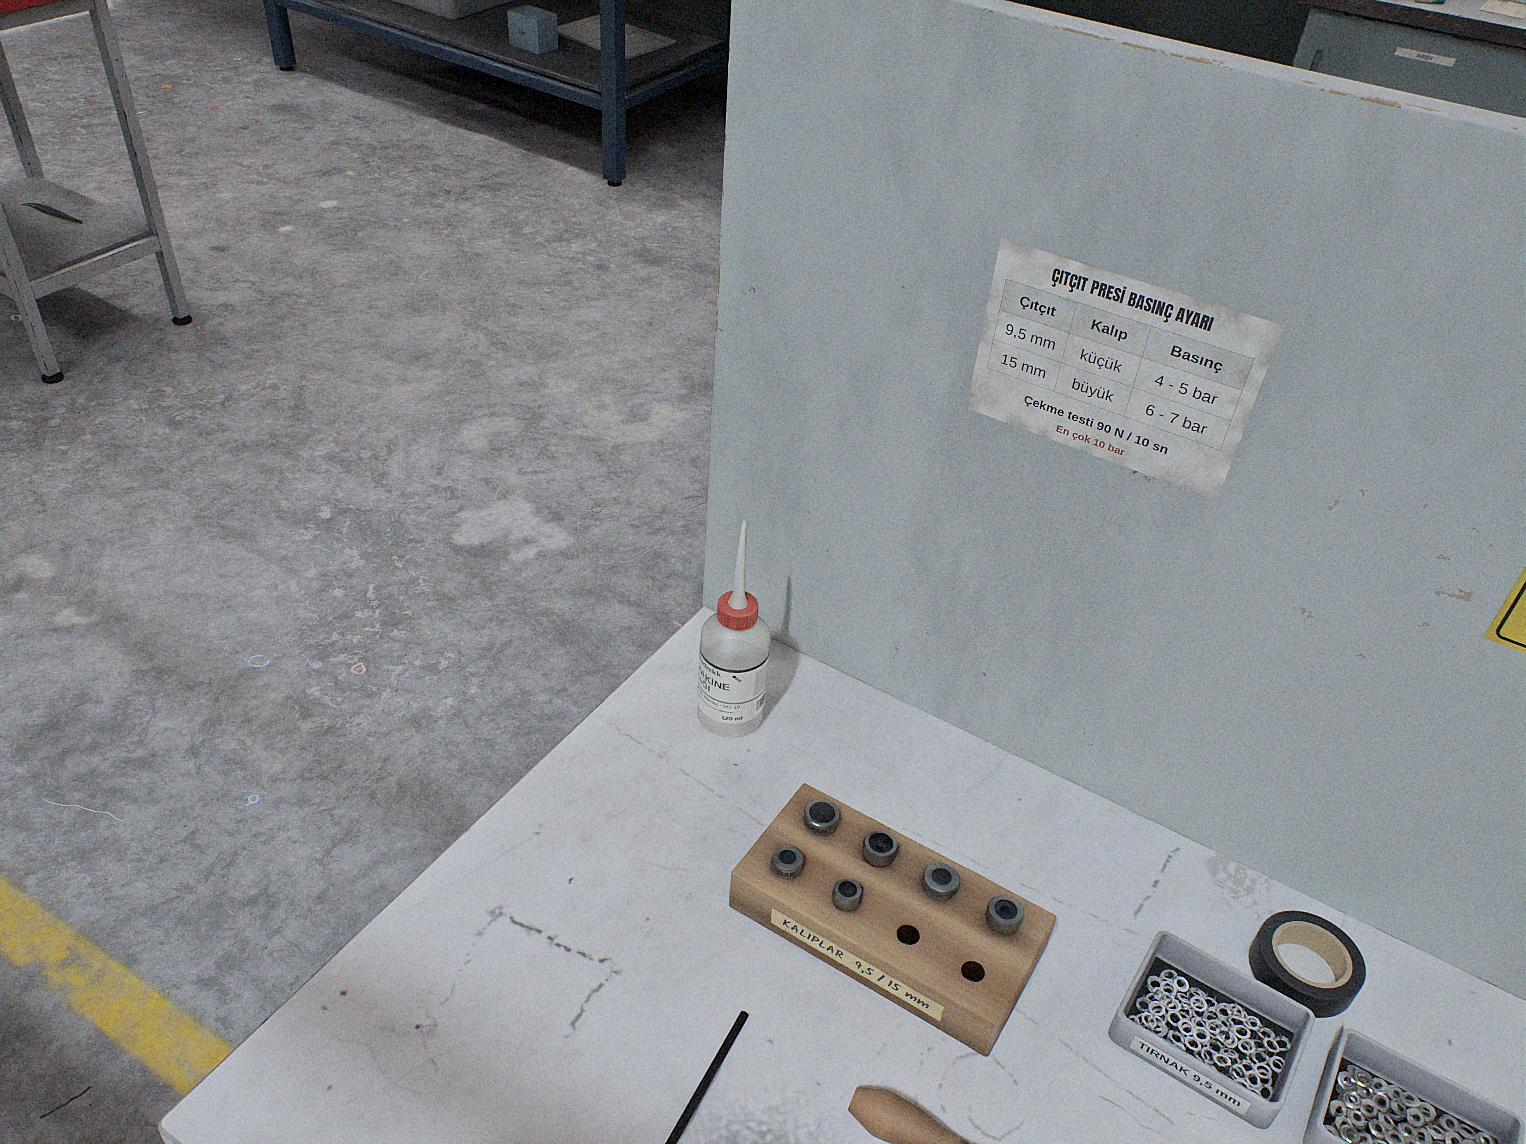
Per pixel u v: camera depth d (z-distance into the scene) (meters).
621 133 3.317
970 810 0.823
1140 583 0.733
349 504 2.278
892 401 0.760
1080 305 0.661
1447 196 0.546
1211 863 0.804
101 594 2.057
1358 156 0.556
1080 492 0.722
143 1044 1.485
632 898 0.754
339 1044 0.673
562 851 0.777
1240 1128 0.672
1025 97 0.620
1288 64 3.026
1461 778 0.688
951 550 0.796
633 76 3.378
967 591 0.807
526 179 3.396
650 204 3.331
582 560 2.202
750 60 0.691
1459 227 0.550
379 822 1.746
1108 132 0.608
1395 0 2.292
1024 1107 0.672
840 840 0.755
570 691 1.959
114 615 2.022
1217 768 0.774
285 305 2.800
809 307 0.757
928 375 0.736
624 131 3.325
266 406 2.497
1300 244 0.588
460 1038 0.680
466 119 3.681
